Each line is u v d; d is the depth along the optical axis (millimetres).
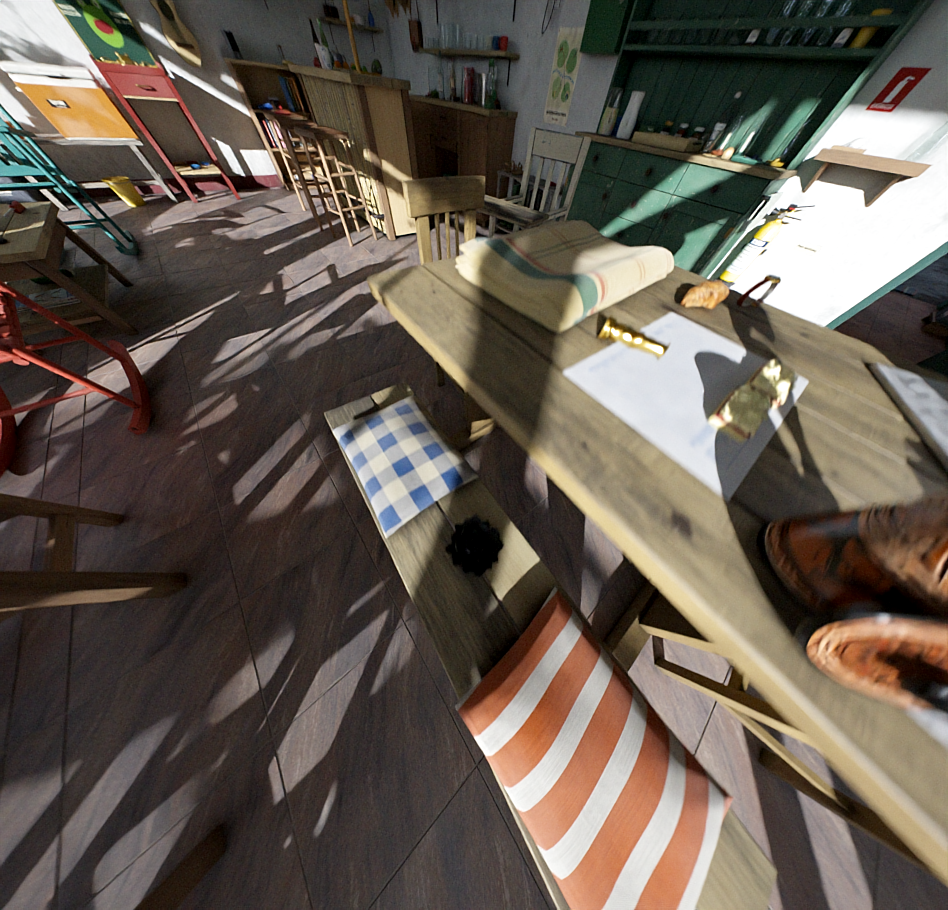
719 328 497
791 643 202
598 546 978
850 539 186
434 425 631
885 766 166
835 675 186
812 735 190
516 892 541
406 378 1438
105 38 2190
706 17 1432
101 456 1028
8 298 918
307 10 2680
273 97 2864
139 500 942
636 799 299
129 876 517
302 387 1334
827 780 671
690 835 291
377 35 3060
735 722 722
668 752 331
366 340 1611
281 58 2733
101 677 674
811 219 1509
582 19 1808
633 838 286
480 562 422
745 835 338
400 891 531
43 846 529
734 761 677
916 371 462
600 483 273
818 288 1616
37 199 2361
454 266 568
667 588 240
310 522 945
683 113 1668
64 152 2423
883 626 156
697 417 345
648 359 416
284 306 1761
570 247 575
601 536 1001
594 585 897
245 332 1561
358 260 2281
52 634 715
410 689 708
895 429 364
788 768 632
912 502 172
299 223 2691
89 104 2156
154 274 1868
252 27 2563
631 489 272
